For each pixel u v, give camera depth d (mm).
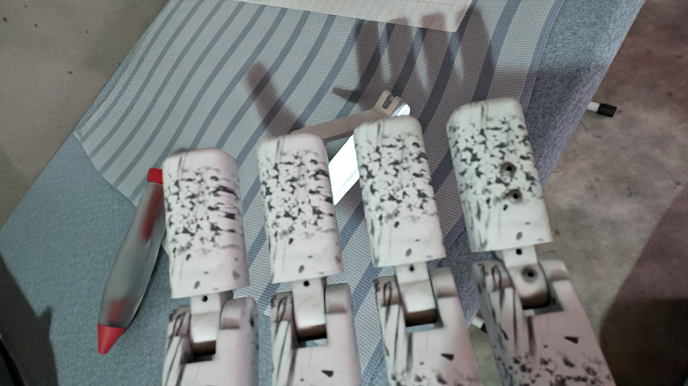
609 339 864
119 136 308
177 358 67
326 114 238
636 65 1051
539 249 981
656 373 814
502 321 64
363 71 239
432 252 69
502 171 70
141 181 279
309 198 72
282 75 265
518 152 70
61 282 275
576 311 63
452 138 77
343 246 202
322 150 76
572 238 962
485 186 70
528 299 68
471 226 73
